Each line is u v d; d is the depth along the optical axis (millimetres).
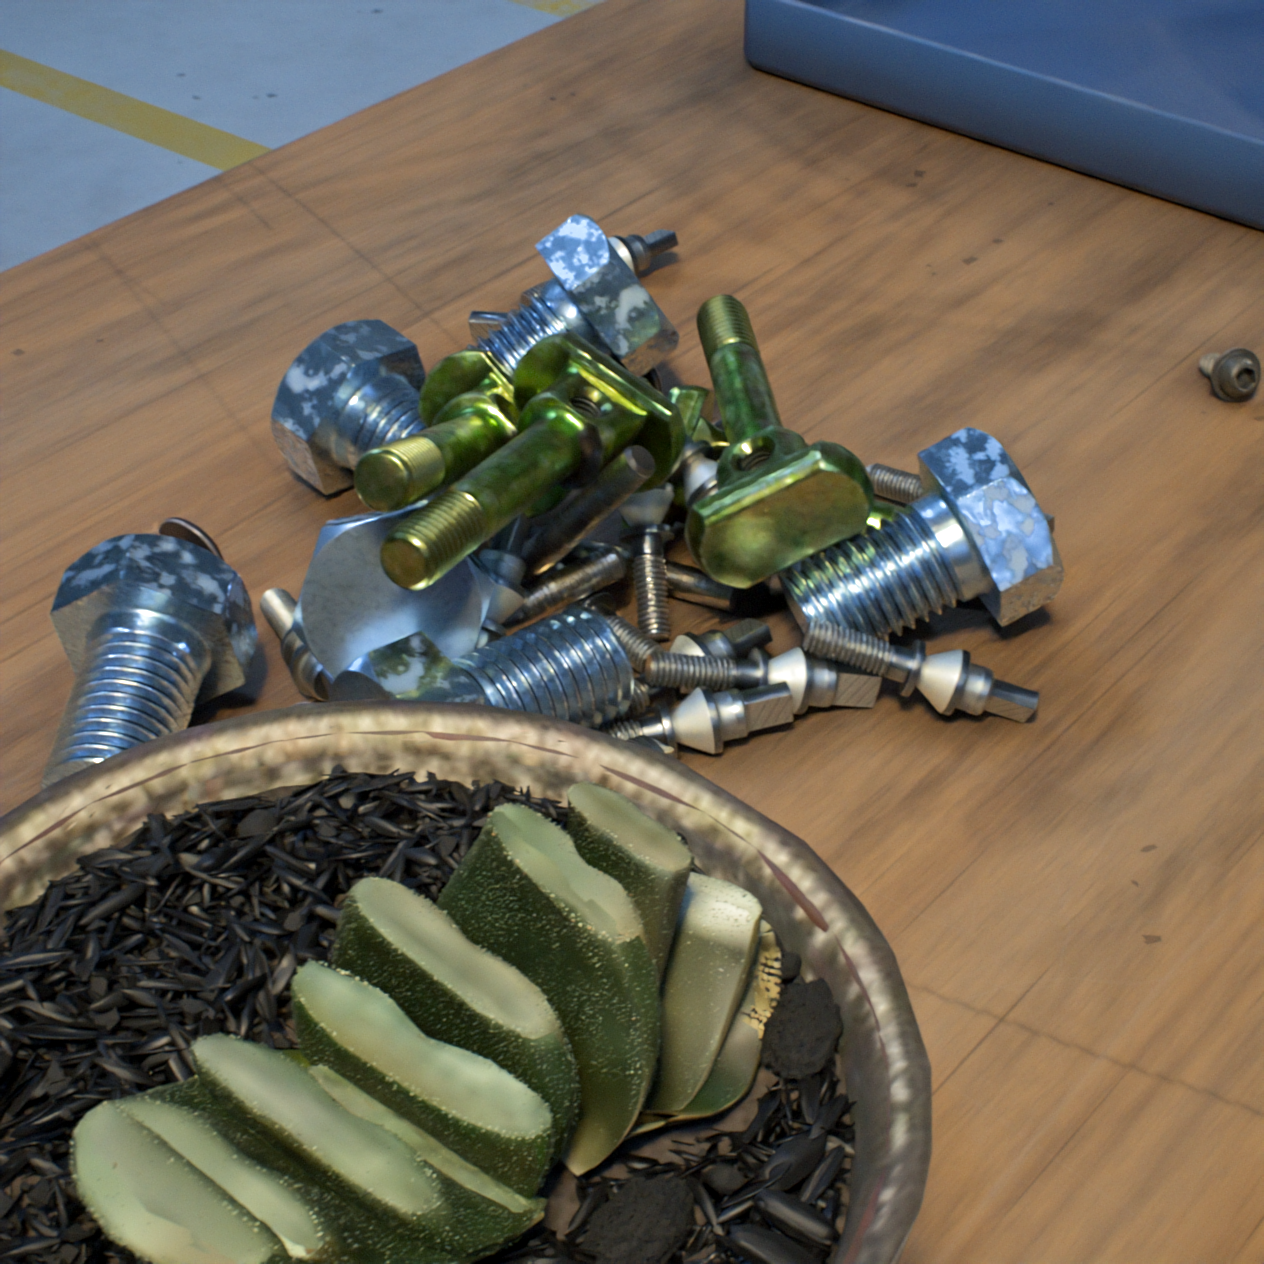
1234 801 368
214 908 230
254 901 229
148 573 365
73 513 437
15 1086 212
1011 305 505
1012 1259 294
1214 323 498
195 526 409
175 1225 177
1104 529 432
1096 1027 328
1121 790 370
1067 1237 297
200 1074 197
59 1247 197
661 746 364
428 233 534
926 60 572
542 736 245
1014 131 564
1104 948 341
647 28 637
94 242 530
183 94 2900
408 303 506
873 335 494
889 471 437
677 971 220
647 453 379
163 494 442
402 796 240
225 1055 195
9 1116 209
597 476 382
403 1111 204
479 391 397
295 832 241
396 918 205
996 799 368
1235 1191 303
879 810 366
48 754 378
